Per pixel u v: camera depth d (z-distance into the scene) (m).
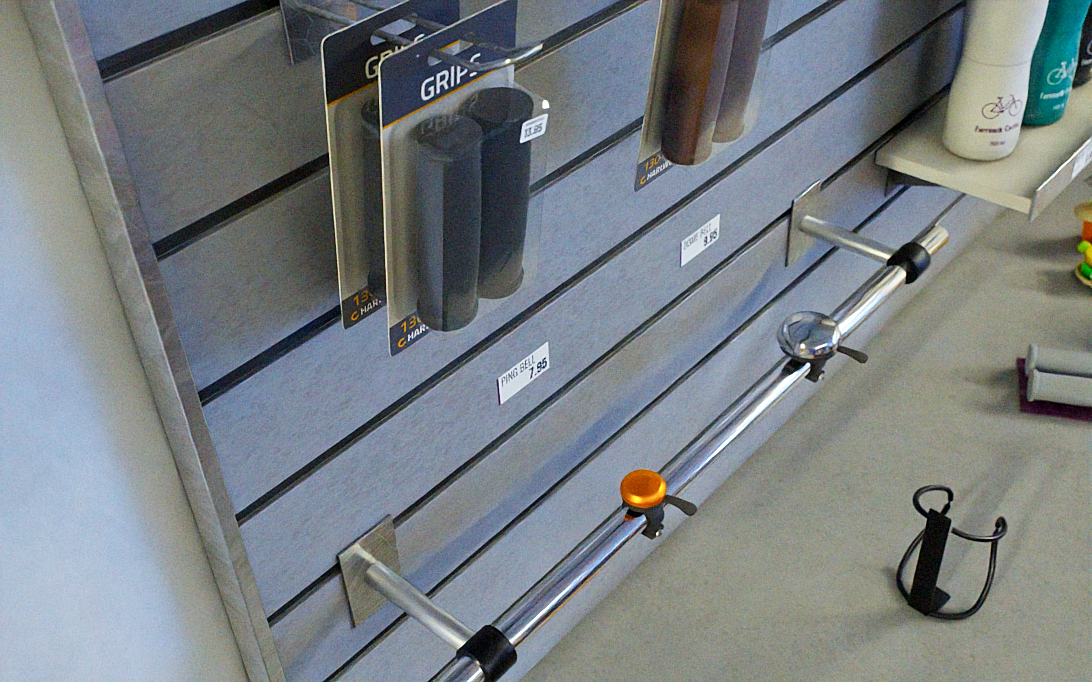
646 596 1.162
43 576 0.665
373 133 0.576
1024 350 1.425
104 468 0.668
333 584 0.817
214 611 0.786
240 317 0.655
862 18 1.095
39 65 0.546
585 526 1.071
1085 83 1.319
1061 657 1.079
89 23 0.520
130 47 0.540
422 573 0.897
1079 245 1.534
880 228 1.336
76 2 0.509
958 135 1.199
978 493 1.245
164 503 0.713
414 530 0.866
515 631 0.784
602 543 0.839
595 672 1.095
